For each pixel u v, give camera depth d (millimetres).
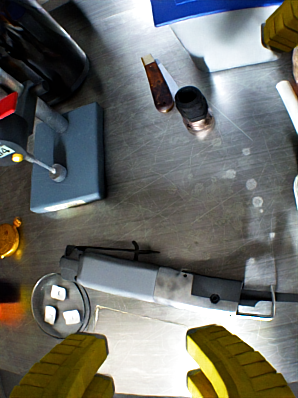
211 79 367
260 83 340
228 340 129
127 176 373
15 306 388
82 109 403
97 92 432
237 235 306
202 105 302
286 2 107
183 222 332
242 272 294
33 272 389
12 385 1375
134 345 313
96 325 336
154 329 310
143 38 433
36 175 402
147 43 426
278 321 264
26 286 388
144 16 451
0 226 418
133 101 401
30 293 383
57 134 408
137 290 289
